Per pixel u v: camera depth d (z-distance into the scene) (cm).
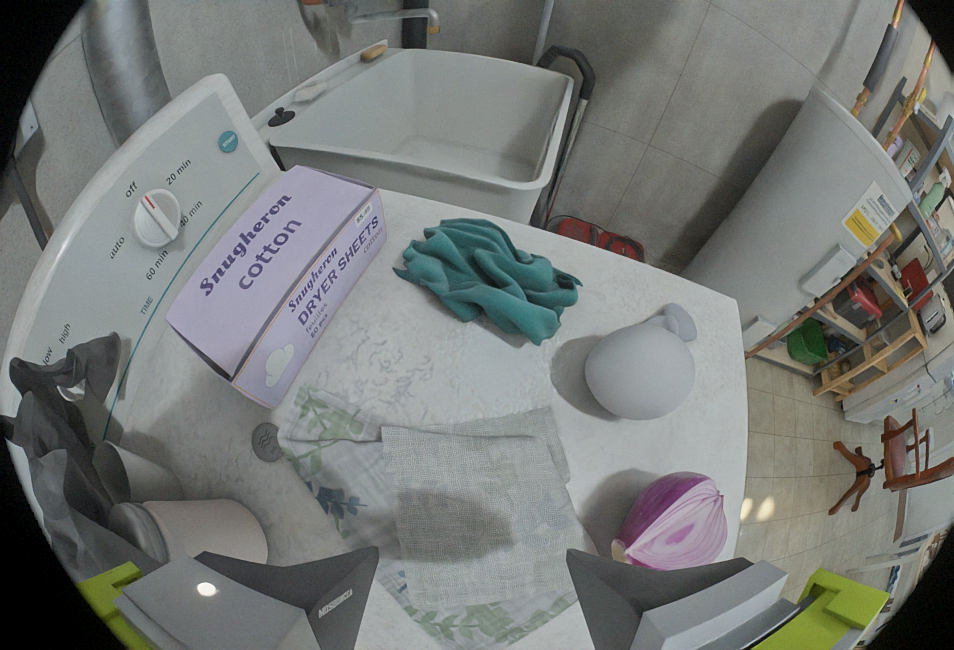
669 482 14.7
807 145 50.8
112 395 12.4
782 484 98.5
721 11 51.6
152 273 17.3
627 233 141.0
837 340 121.9
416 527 15.7
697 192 110.9
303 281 17.5
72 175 11.0
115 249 13.0
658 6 59.6
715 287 97.3
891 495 77.3
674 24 62.7
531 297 23.8
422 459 17.2
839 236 50.8
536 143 90.3
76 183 12.2
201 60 25.8
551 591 14.3
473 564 14.9
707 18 55.9
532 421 20.5
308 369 20.2
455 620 12.7
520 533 15.7
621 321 25.6
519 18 76.5
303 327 18.9
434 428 19.4
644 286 27.9
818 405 123.5
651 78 81.5
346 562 7.0
